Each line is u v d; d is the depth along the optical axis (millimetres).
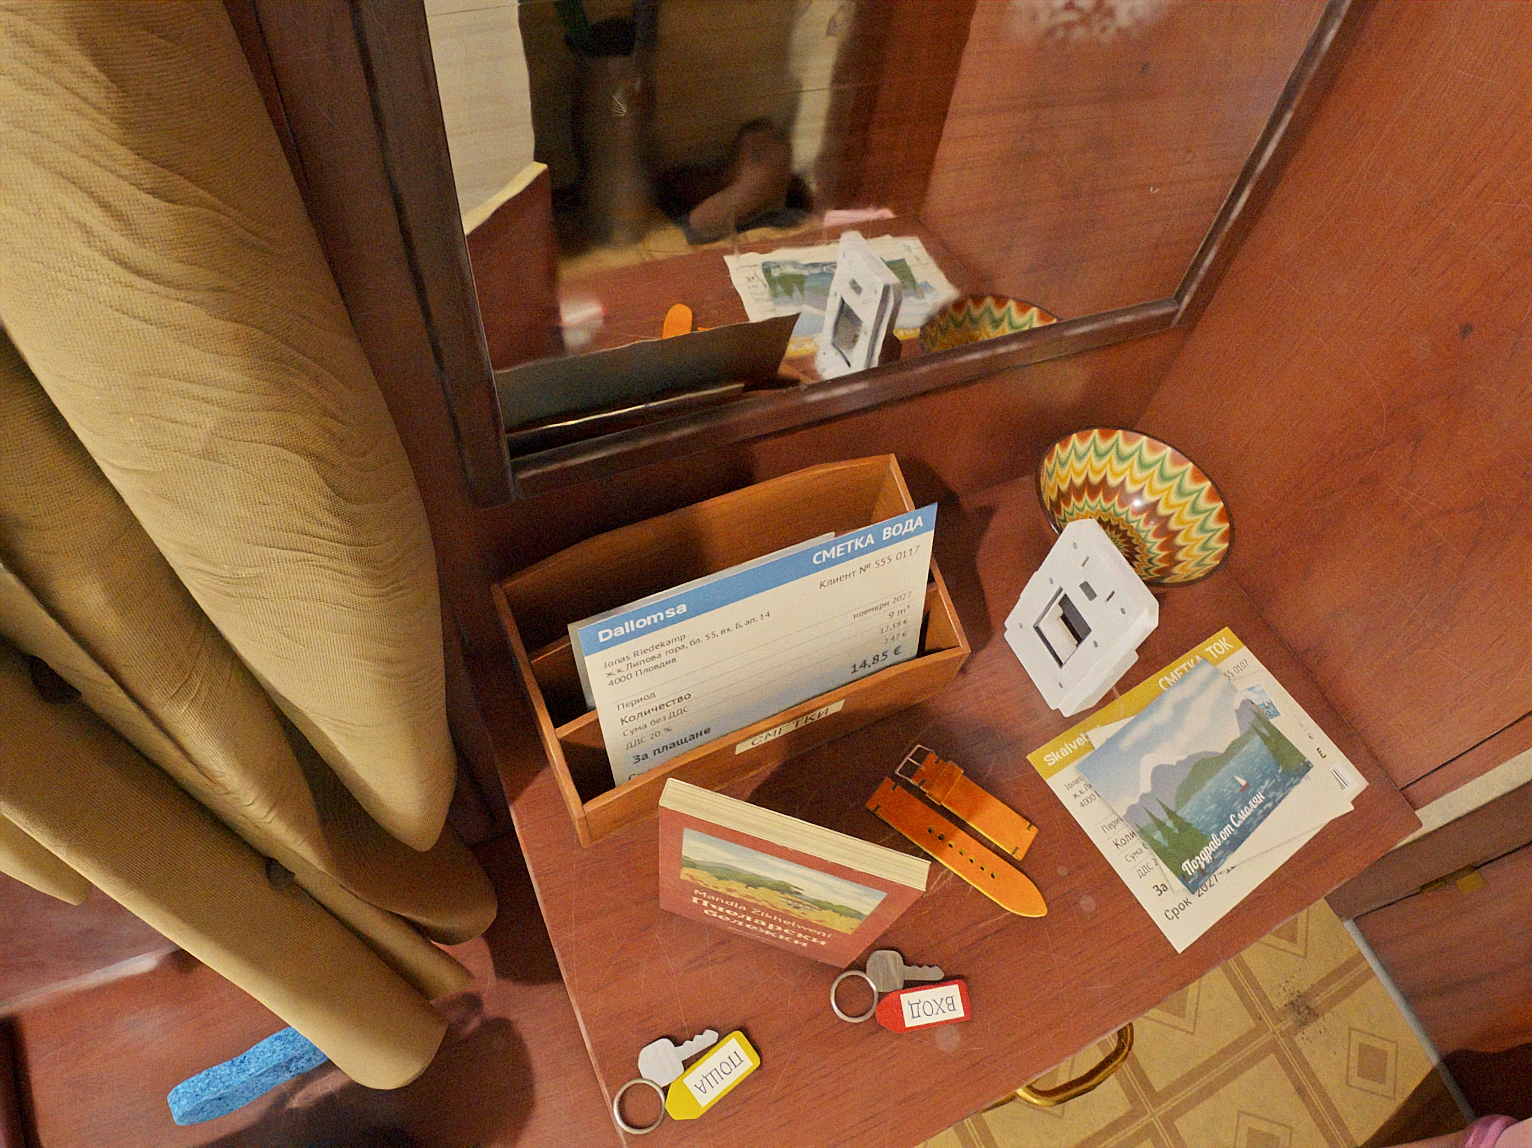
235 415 206
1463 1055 1143
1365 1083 1169
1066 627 582
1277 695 596
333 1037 447
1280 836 535
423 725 352
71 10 134
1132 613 475
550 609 492
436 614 327
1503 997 1062
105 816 256
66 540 201
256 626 259
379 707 316
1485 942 1079
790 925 429
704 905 448
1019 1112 1131
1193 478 632
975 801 529
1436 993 1175
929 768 538
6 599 204
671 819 349
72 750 245
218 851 322
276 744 311
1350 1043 1203
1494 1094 1093
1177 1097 1151
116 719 262
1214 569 575
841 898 368
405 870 499
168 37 157
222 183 180
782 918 423
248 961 344
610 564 483
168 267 174
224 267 186
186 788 308
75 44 138
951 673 553
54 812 232
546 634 511
